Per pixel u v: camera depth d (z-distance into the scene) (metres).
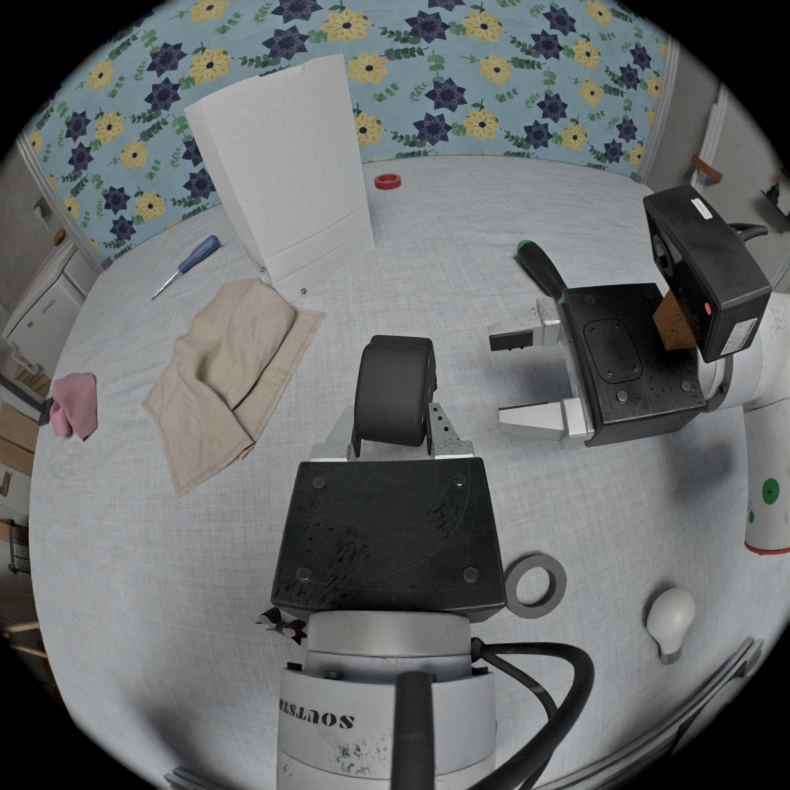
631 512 0.230
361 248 0.395
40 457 0.311
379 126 0.491
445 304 0.355
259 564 0.243
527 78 0.363
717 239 0.055
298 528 0.116
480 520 0.114
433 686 0.057
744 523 0.179
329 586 0.097
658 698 0.110
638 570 0.201
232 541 0.253
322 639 0.078
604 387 0.128
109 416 0.332
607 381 0.129
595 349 0.137
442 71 0.369
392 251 0.407
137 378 0.355
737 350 0.069
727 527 0.188
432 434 0.166
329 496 0.128
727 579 0.155
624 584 0.199
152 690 0.156
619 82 0.293
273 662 0.196
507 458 0.271
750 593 0.125
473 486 0.127
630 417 0.117
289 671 0.067
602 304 0.144
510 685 0.172
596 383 0.131
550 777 0.090
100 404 0.344
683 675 0.113
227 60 0.254
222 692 0.173
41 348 0.574
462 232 0.420
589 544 0.224
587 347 0.139
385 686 0.056
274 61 0.295
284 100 0.169
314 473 0.137
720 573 0.164
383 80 0.386
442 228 0.427
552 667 0.174
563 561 0.222
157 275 0.472
